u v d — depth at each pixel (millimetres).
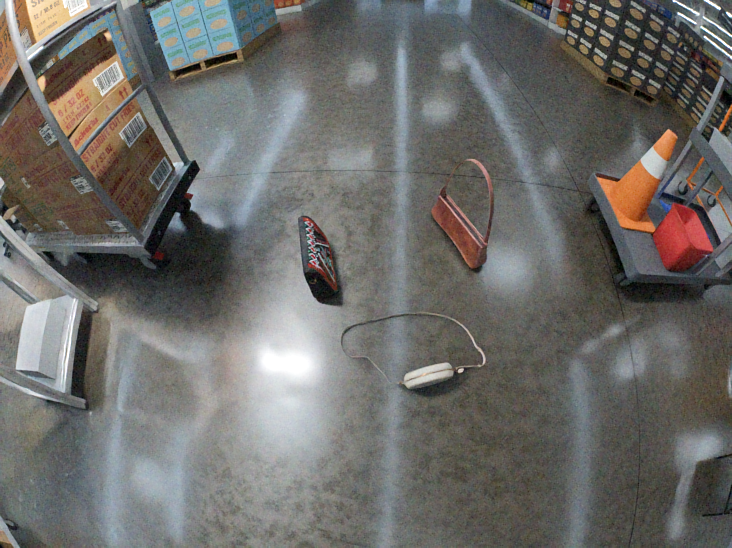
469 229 890
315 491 605
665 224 716
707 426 491
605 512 469
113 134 568
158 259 911
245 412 715
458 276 925
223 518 537
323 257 863
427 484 611
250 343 824
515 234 1007
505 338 810
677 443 513
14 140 302
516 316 845
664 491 427
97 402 673
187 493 563
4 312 831
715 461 375
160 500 531
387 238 1009
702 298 801
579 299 860
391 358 797
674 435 535
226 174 1240
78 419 618
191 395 731
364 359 798
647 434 574
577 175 1196
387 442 677
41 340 535
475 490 590
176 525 494
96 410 656
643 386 667
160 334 833
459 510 564
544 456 616
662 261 745
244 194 1156
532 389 724
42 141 363
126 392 712
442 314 860
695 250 567
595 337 785
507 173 1183
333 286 861
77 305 740
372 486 614
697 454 446
